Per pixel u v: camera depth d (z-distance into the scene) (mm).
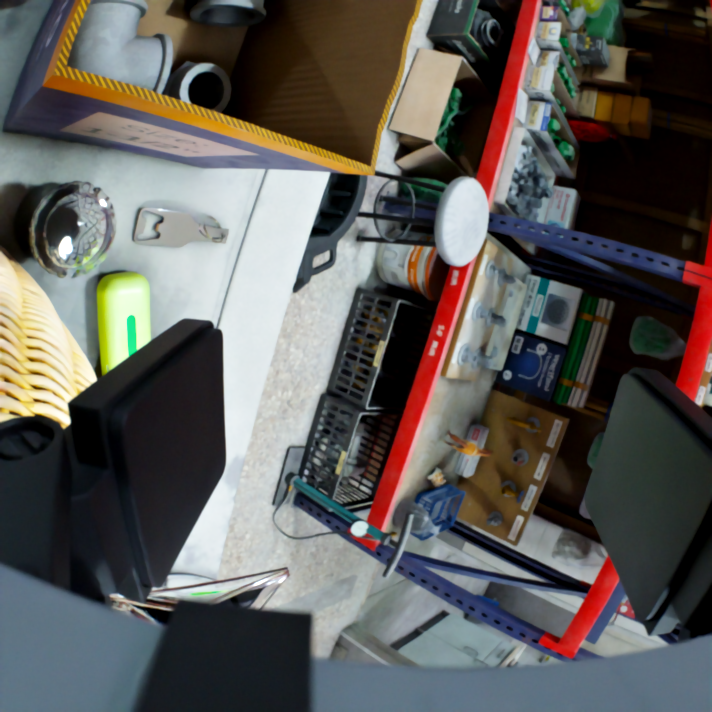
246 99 343
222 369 87
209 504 496
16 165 254
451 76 1612
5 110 228
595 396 2036
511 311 1932
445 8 1592
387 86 260
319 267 1431
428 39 1662
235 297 447
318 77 295
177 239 380
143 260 368
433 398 1639
